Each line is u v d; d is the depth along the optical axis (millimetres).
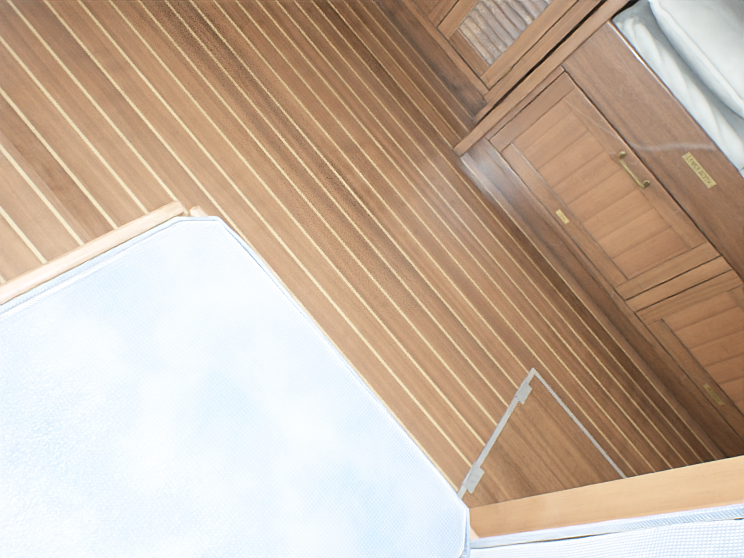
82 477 322
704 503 460
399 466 439
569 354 1425
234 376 399
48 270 419
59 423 328
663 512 484
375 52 1576
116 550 315
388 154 1398
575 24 1385
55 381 337
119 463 335
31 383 329
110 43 1086
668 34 1206
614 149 1324
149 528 329
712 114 1215
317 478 399
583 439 1305
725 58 1172
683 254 1351
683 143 1235
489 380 1228
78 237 879
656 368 1584
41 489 309
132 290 389
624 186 1359
